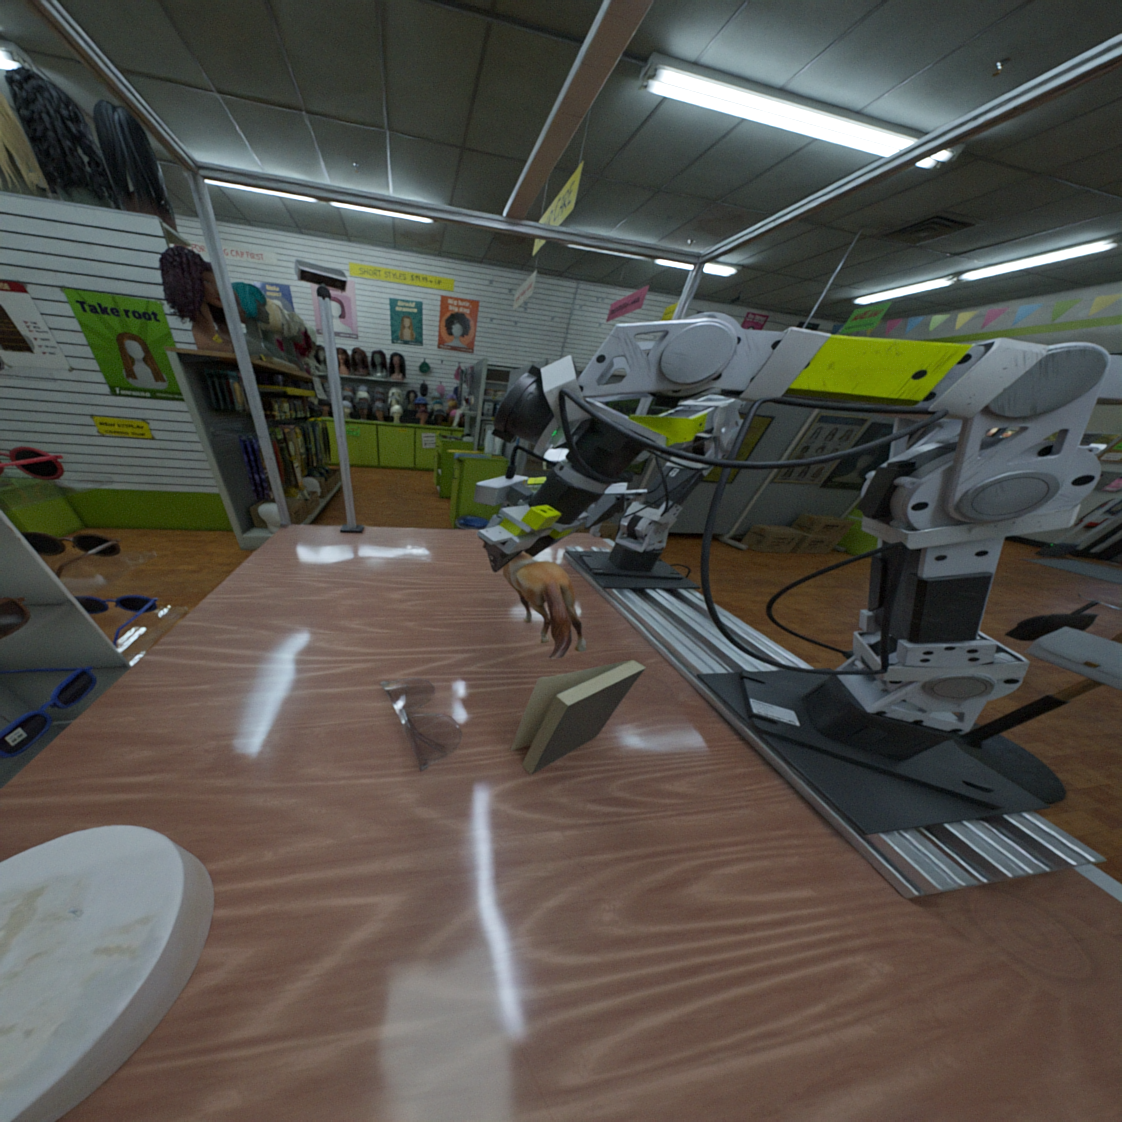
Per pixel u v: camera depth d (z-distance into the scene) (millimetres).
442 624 630
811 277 4736
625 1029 225
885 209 3251
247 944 246
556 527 362
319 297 693
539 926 267
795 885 305
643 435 288
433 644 575
